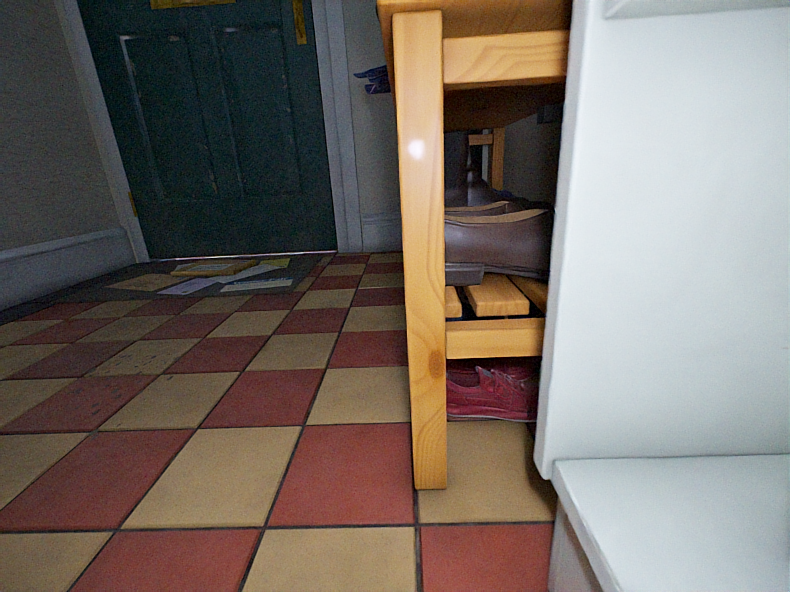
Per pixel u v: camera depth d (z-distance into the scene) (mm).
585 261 189
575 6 165
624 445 226
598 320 199
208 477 423
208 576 317
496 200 668
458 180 656
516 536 337
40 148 1221
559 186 190
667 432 222
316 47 1320
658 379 211
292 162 1461
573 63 169
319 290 1079
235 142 1438
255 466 436
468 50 260
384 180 1465
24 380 665
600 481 213
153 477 428
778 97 162
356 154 1435
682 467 219
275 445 468
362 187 1476
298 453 453
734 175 173
